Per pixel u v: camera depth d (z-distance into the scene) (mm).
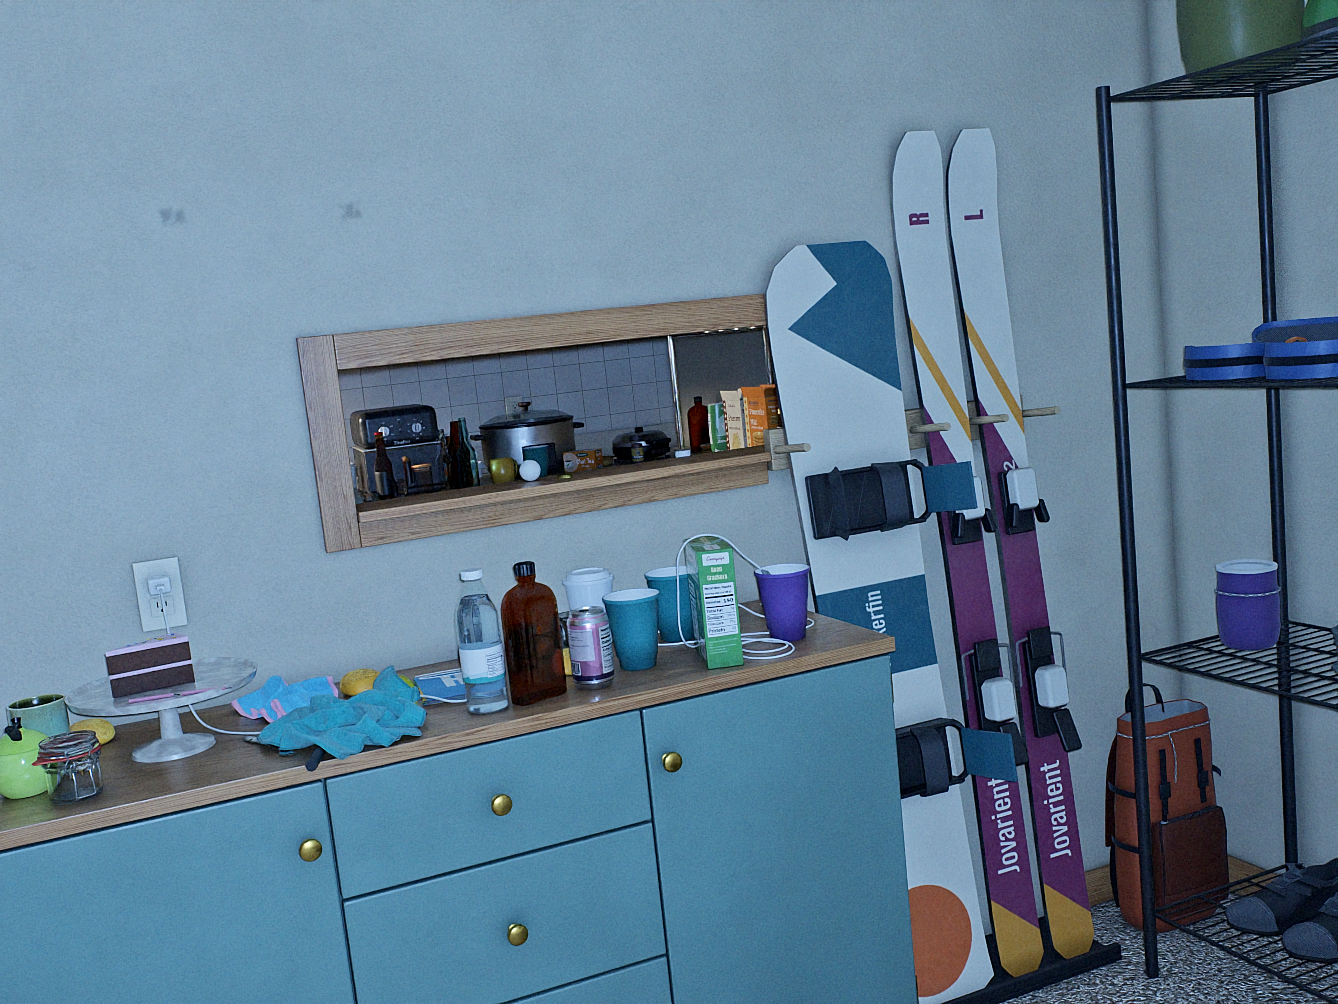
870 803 2188
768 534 2584
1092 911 2966
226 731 2010
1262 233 2616
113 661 1889
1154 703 3022
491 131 2298
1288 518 2702
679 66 2427
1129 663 2576
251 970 1804
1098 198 2838
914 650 2625
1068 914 2756
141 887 1738
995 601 2818
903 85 2621
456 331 2290
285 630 2228
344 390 4880
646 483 2458
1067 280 2823
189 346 2130
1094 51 2801
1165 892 2813
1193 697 3020
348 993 1861
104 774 1865
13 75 1998
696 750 2050
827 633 2250
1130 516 2527
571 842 1983
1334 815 2707
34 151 2018
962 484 2484
